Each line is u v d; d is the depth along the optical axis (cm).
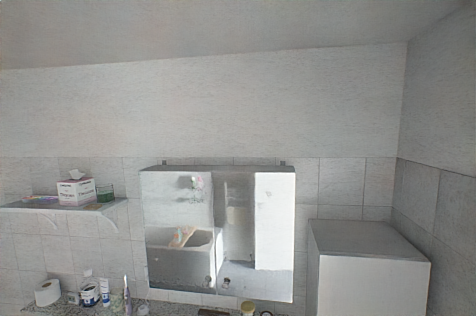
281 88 103.4
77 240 135.6
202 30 78.3
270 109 105.7
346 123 101.3
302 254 114.1
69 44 89.0
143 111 116.0
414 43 88.0
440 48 74.1
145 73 112.6
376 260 76.4
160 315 122.0
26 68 122.5
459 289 65.4
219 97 108.6
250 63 103.8
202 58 106.9
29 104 126.2
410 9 67.2
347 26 77.3
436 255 74.4
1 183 137.6
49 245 139.6
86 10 64.0
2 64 115.2
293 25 75.7
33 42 86.9
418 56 85.4
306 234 112.1
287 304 120.1
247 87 105.8
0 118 130.7
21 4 61.2
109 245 132.4
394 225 100.8
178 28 76.3
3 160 134.6
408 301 76.9
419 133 84.2
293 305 119.6
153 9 63.8
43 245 140.4
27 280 147.0
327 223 104.1
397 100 96.5
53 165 129.6
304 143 105.7
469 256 62.0
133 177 122.5
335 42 92.0
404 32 83.7
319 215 109.5
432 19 74.2
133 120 117.7
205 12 66.0
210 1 60.3
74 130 124.4
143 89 114.1
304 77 101.0
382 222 103.7
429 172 77.8
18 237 142.4
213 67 106.8
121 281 135.3
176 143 115.9
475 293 60.4
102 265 135.7
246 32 80.7
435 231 74.8
